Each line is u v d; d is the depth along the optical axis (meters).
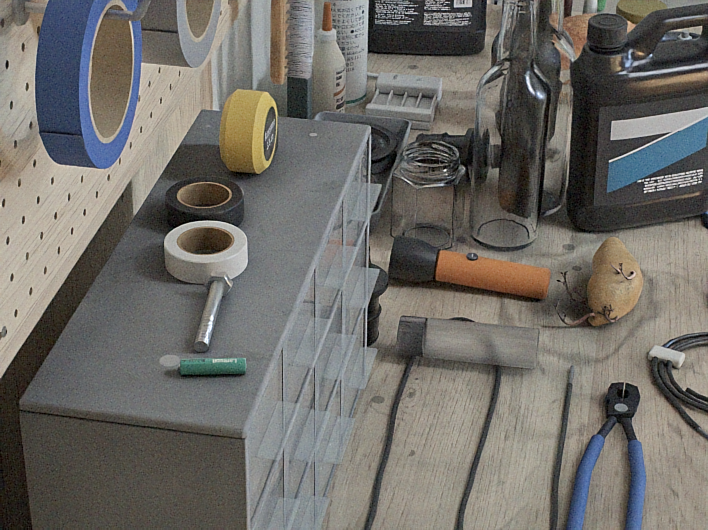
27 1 0.920
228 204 1.220
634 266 1.600
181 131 1.584
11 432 1.210
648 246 1.728
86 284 1.346
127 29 0.955
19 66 0.929
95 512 1.071
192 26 1.081
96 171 1.087
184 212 1.210
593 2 2.219
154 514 1.062
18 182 0.952
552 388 1.504
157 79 1.205
